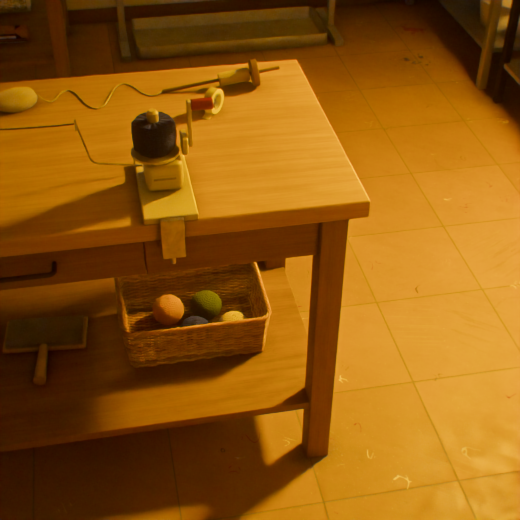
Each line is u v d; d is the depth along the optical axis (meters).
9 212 1.605
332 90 3.650
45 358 2.090
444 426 2.220
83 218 1.591
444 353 2.427
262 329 2.134
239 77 1.969
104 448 2.159
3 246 1.547
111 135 1.825
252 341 2.103
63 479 2.085
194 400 2.018
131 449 2.157
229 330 2.056
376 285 2.657
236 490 2.063
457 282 2.670
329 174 1.712
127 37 4.052
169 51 3.867
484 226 2.899
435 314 2.554
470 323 2.525
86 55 3.900
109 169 1.722
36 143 1.798
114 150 1.778
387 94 3.625
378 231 2.874
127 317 2.229
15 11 3.754
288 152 1.775
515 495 2.056
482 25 3.741
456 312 2.562
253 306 2.232
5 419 1.970
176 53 3.879
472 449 2.163
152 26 4.111
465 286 2.655
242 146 1.793
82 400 2.016
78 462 2.125
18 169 1.720
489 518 2.005
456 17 3.820
